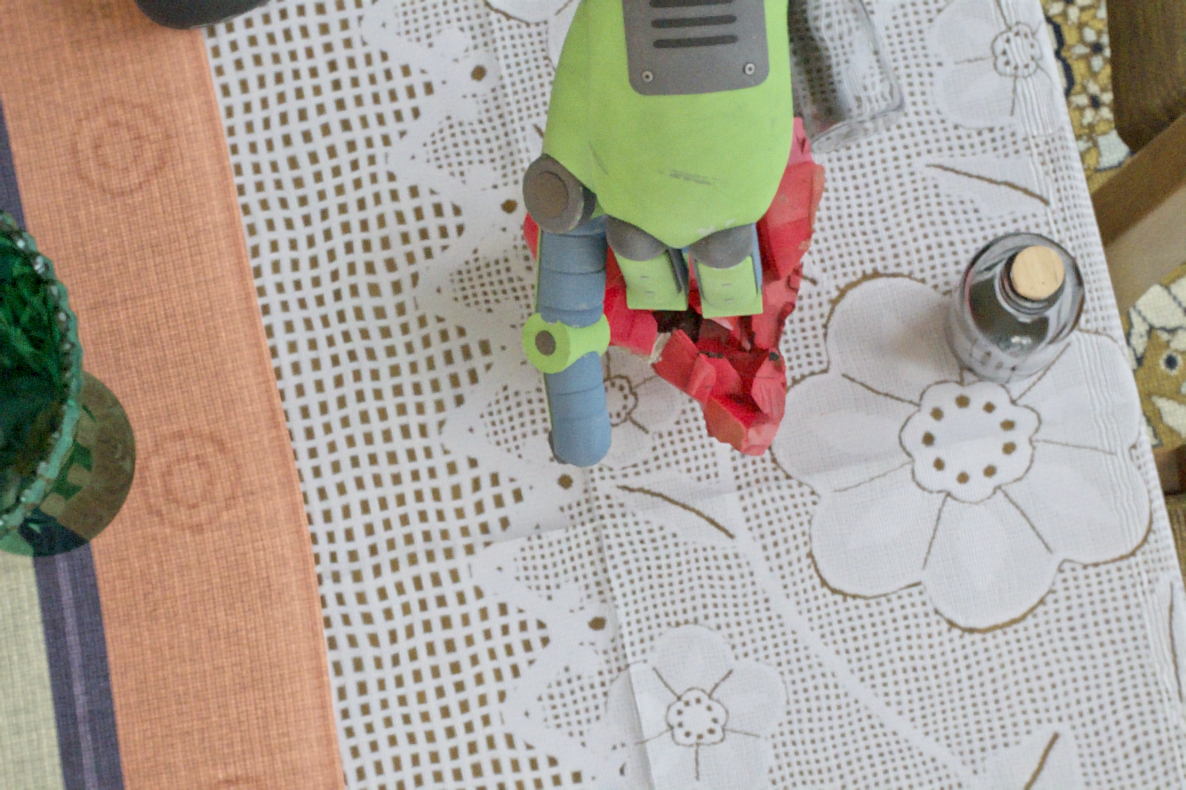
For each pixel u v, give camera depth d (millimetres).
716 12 655
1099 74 1679
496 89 930
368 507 913
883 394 911
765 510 906
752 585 904
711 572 904
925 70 924
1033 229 915
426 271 922
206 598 908
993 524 902
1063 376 908
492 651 904
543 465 911
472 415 914
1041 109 920
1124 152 1672
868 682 896
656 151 671
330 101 932
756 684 898
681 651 900
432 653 905
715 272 697
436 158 928
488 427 914
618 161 676
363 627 906
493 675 903
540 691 901
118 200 928
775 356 870
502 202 924
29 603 911
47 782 902
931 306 913
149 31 936
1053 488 902
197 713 903
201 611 907
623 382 914
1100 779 888
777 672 898
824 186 863
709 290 722
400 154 928
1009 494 903
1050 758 890
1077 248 913
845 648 899
